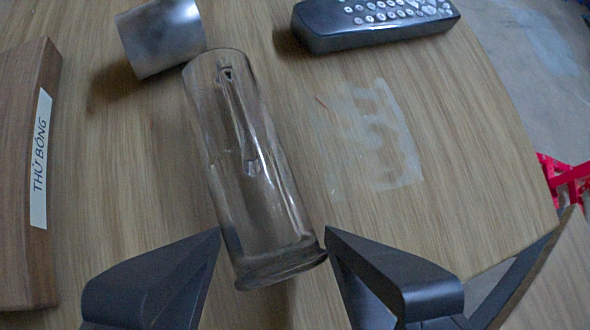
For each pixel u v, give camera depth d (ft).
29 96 0.430
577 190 3.699
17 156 0.392
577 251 0.682
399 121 0.664
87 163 0.510
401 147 0.644
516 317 0.579
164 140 0.555
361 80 0.686
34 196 0.410
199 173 0.547
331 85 0.665
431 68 0.750
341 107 0.649
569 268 0.656
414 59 0.748
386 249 0.334
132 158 0.531
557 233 0.713
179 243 0.350
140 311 0.202
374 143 0.635
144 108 0.569
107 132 0.538
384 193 0.600
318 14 0.640
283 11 0.721
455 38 0.824
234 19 0.685
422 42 0.780
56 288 0.415
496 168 0.682
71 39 0.592
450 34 0.825
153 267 0.266
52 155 0.499
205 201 0.532
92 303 0.199
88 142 0.523
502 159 0.697
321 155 0.603
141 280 0.233
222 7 0.693
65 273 0.436
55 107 0.531
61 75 0.557
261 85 0.633
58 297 0.413
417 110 0.689
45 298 0.371
